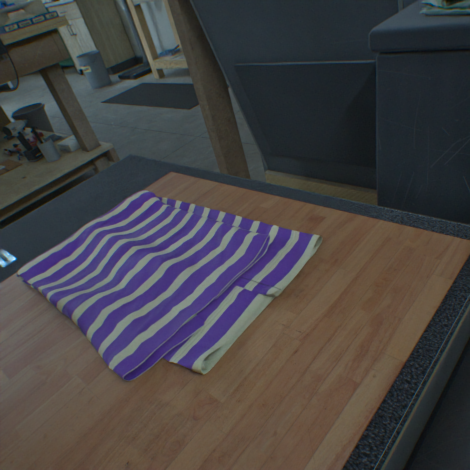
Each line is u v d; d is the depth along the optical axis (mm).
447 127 537
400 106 559
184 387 356
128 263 491
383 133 603
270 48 825
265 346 372
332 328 371
